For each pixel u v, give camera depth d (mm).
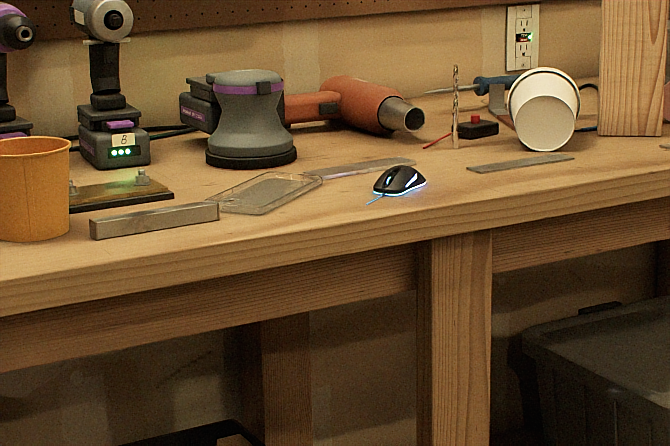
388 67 2079
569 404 2107
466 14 2130
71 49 1810
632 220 1662
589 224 1626
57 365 1913
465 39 2141
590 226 1628
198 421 2057
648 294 2496
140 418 2003
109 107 1648
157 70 1882
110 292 1234
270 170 1598
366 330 2180
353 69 2047
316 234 1335
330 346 2151
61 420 1937
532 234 1583
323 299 1452
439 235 1415
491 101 1955
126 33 1595
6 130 1566
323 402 2171
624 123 1751
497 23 2166
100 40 1623
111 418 1978
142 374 1987
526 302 2345
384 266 1483
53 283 1203
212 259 1281
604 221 1638
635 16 1709
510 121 1856
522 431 2380
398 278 1497
